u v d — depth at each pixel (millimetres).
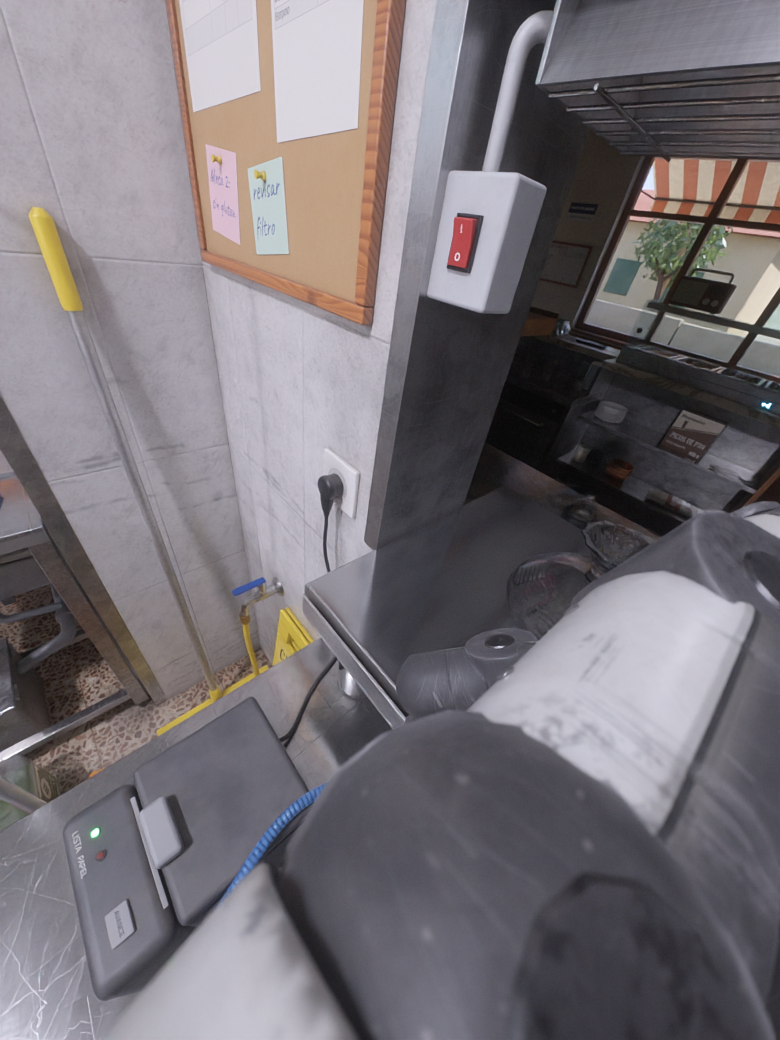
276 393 620
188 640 1198
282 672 563
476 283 295
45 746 1132
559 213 394
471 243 283
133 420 736
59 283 540
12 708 981
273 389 623
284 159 394
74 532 778
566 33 219
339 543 634
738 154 270
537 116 306
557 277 3389
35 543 756
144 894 288
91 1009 302
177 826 317
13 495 819
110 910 278
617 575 54
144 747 459
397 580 490
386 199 327
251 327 607
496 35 247
